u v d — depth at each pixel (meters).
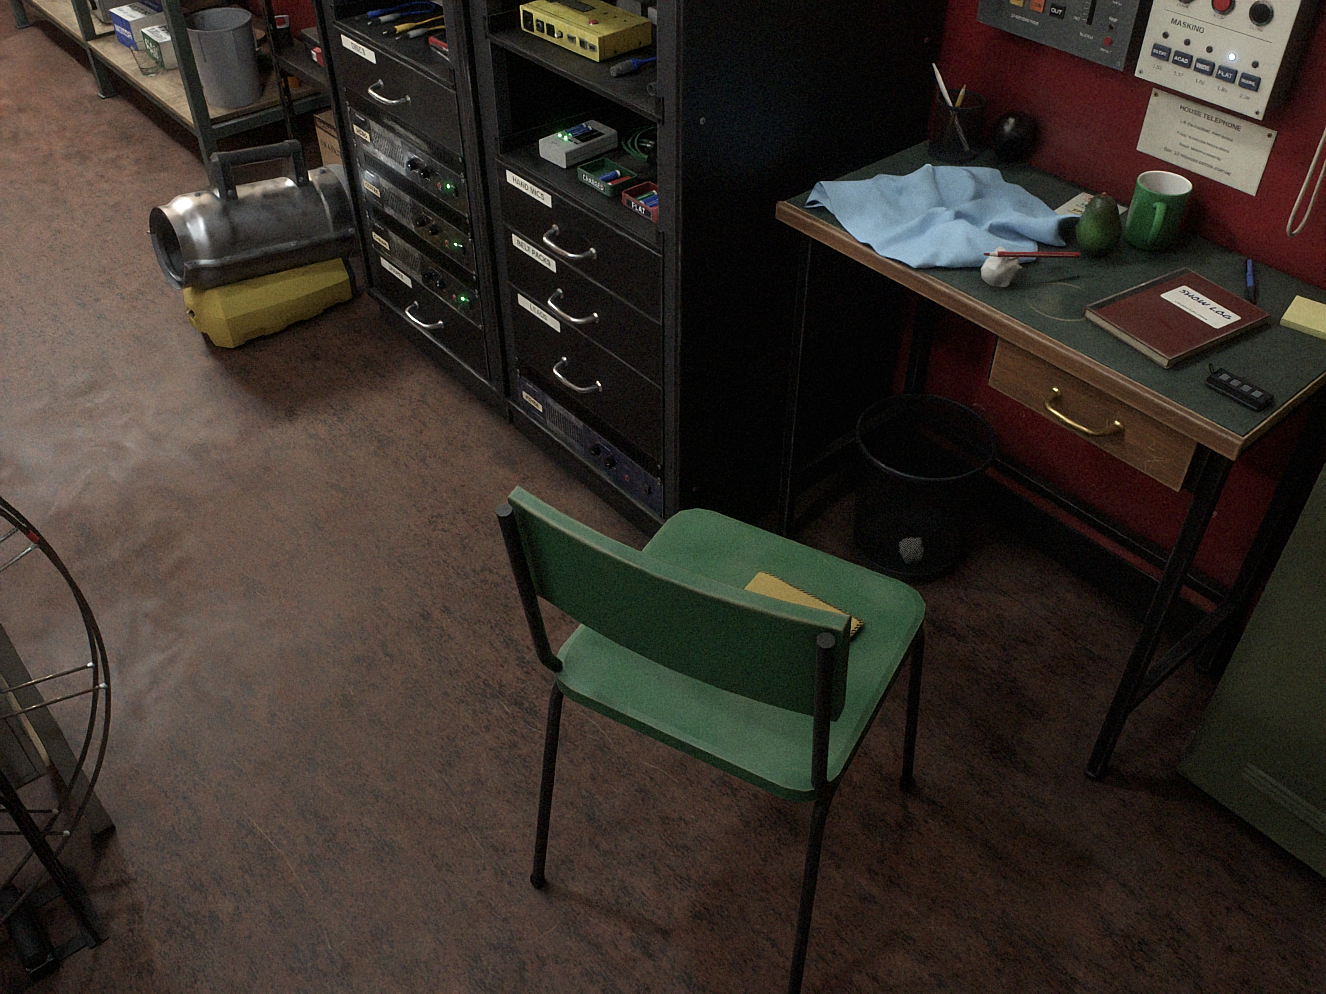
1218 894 1.782
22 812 1.590
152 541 2.378
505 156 2.148
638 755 1.983
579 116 2.228
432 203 2.459
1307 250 1.670
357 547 2.365
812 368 2.248
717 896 1.786
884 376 2.443
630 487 2.328
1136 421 1.529
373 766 1.966
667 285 1.929
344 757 1.980
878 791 1.928
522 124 2.227
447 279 2.565
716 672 1.288
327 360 2.859
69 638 2.180
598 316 2.132
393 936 1.737
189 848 1.847
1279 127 1.624
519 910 1.769
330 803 1.911
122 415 2.696
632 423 2.209
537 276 2.245
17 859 1.829
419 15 2.460
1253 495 1.916
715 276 1.919
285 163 2.845
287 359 2.863
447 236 2.472
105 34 4.012
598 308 2.122
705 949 1.722
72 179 3.605
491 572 2.311
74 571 2.313
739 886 1.799
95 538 2.385
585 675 1.510
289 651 2.157
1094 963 1.701
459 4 2.016
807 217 1.827
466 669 2.125
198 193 2.715
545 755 1.626
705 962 1.706
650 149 2.168
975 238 1.707
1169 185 1.745
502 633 2.191
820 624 1.146
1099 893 1.786
